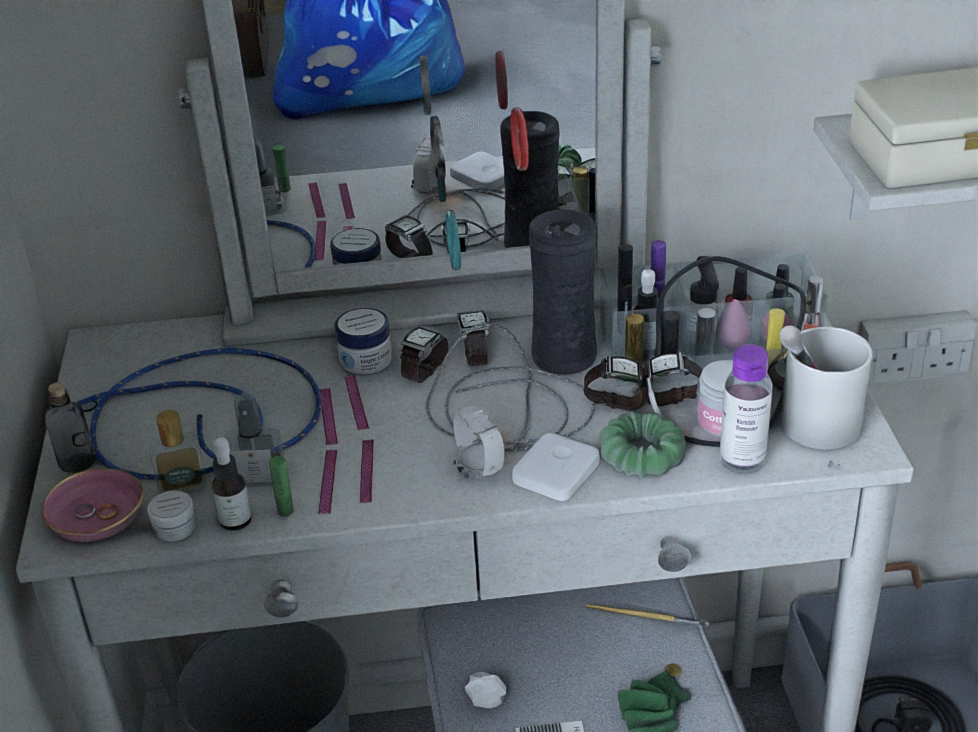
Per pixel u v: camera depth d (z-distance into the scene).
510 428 1.514
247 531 1.399
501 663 1.655
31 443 1.598
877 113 1.530
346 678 1.891
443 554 1.442
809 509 1.465
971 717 2.117
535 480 1.420
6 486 1.480
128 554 1.380
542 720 1.585
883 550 1.513
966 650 2.201
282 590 1.414
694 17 1.590
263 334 1.658
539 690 1.616
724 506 1.449
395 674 2.136
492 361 1.615
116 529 1.387
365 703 2.166
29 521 1.427
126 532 1.406
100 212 1.645
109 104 1.569
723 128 1.676
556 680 1.627
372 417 1.540
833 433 1.444
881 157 1.534
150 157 1.612
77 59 1.535
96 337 1.691
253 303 1.711
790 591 2.154
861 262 1.813
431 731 2.145
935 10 1.620
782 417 1.481
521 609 1.723
